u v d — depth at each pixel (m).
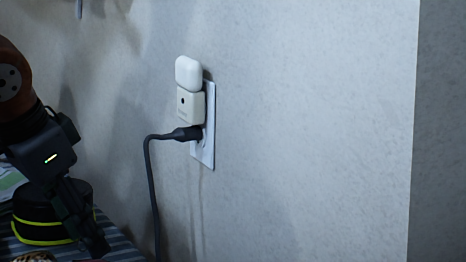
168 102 1.258
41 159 1.042
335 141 0.881
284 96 0.966
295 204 0.957
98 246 1.120
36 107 1.059
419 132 0.775
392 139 0.798
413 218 0.786
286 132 0.966
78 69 1.633
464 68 0.793
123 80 1.420
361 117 0.839
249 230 1.055
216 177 1.130
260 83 1.013
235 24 1.062
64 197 1.081
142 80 1.345
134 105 1.381
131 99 1.392
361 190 0.845
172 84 1.242
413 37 0.765
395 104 0.792
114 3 1.440
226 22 1.083
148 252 1.358
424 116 0.776
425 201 0.790
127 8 1.388
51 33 1.783
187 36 1.189
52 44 1.780
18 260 1.132
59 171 1.061
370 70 0.823
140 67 1.350
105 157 1.519
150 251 1.350
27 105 1.030
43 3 1.826
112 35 1.457
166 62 1.258
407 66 0.774
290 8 0.946
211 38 1.123
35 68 1.909
